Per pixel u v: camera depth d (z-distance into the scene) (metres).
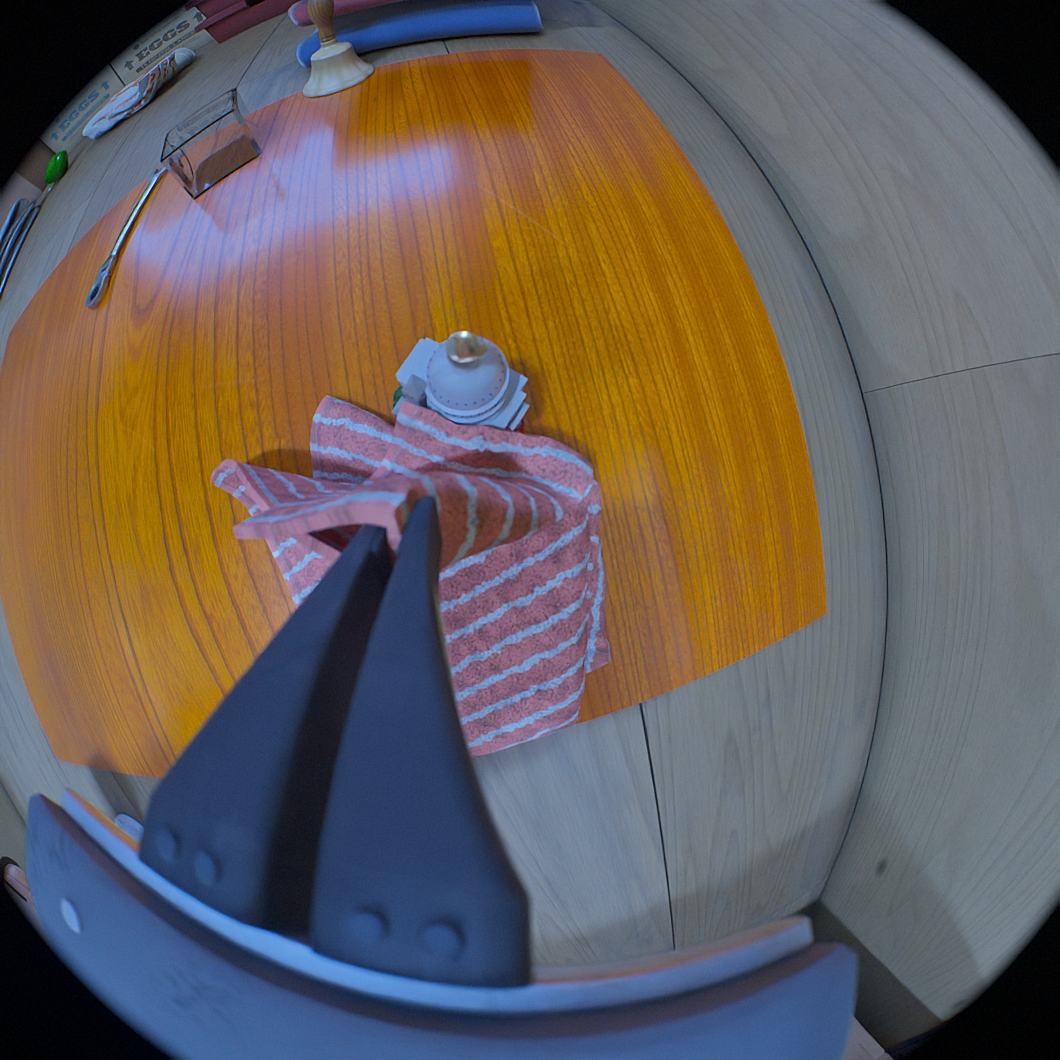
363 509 0.081
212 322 0.191
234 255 0.186
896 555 0.274
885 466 0.267
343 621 0.063
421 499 0.092
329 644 0.058
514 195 0.215
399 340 0.215
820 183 0.189
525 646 0.208
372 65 0.172
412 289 0.212
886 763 0.282
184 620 0.204
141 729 0.198
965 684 0.185
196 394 0.194
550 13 0.182
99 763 0.184
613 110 0.215
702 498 0.249
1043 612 0.101
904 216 0.131
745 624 0.261
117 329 0.169
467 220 0.212
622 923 0.282
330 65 0.133
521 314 0.224
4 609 0.139
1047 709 0.078
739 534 0.255
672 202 0.230
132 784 0.196
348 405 0.201
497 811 0.249
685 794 0.271
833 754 0.300
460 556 0.128
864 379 0.261
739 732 0.273
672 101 0.223
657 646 0.252
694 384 0.242
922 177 0.087
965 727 0.175
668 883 0.284
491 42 0.186
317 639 0.057
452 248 0.213
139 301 0.171
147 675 0.199
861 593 0.284
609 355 0.233
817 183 0.192
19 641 0.150
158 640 0.200
